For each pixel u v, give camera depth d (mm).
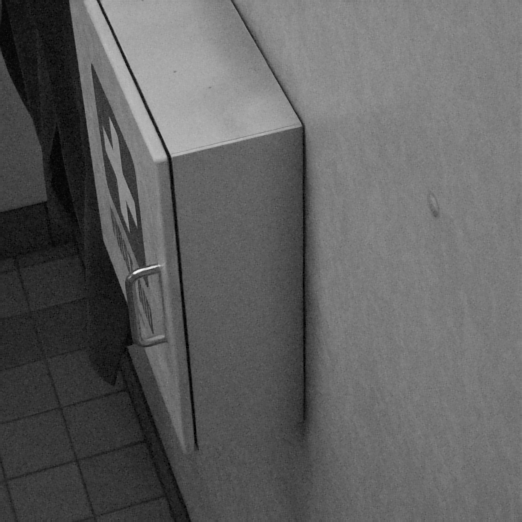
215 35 1360
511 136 832
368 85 1062
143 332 1604
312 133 1244
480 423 1008
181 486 2787
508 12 794
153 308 1472
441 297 1022
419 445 1166
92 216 2308
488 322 944
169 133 1256
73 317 3381
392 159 1051
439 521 1164
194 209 1285
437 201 980
